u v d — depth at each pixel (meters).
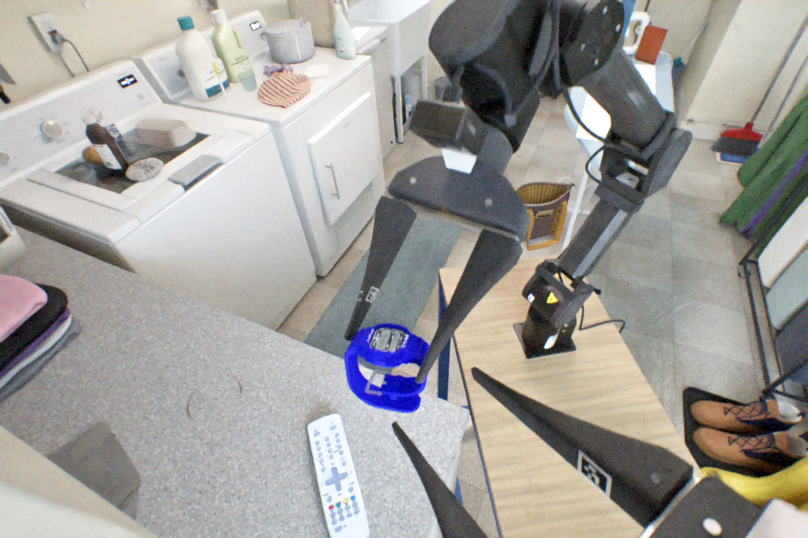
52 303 0.774
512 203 0.293
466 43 0.267
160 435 0.659
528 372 0.722
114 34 1.630
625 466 0.186
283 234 1.712
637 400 0.675
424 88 3.268
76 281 0.927
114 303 0.872
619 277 2.035
